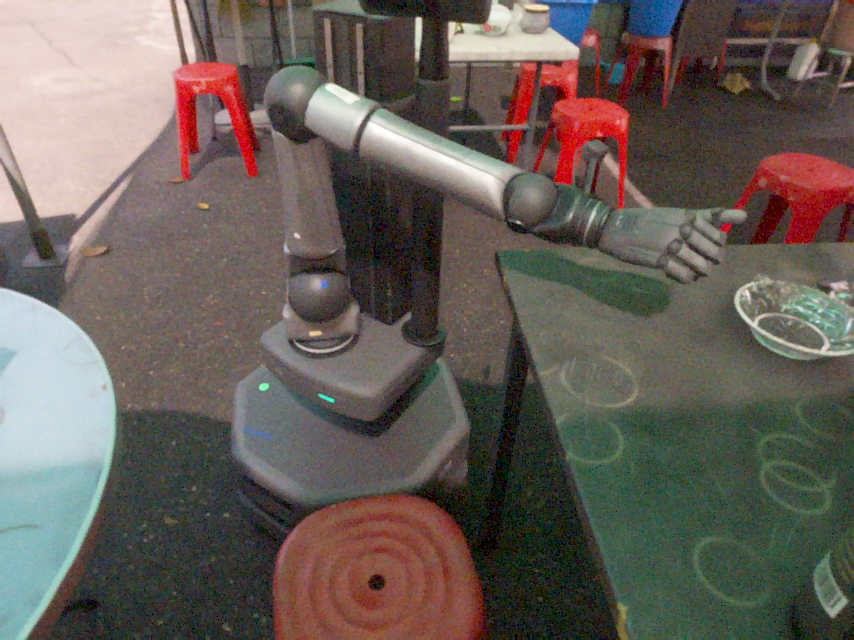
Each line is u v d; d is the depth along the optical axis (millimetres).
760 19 4522
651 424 630
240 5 4026
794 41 4516
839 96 4135
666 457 595
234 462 1193
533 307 793
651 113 3745
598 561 515
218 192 2695
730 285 849
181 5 6120
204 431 1565
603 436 615
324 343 1114
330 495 1119
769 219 2263
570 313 785
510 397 1024
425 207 959
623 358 715
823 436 623
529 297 812
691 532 528
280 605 756
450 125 3475
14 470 562
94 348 704
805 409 654
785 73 4587
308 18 4172
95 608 1186
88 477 558
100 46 4716
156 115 3482
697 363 711
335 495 1120
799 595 456
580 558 1303
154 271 2166
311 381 1056
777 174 1910
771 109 3863
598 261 892
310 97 783
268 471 1159
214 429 1572
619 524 532
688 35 3854
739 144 3350
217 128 3325
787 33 4609
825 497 561
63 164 2893
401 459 1189
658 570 498
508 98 3915
